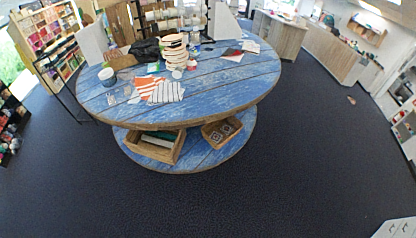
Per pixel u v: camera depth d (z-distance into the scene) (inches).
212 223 37.34
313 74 89.62
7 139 40.15
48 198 35.03
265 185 43.84
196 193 42.96
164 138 51.95
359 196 34.85
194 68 30.54
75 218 33.45
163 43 25.90
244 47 38.19
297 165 47.44
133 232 34.43
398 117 48.59
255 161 49.22
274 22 78.45
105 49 37.40
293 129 57.53
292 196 40.69
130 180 44.68
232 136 49.64
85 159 48.19
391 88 97.18
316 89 77.37
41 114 65.45
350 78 74.39
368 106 73.09
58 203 35.09
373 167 41.35
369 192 34.26
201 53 36.41
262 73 31.01
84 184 41.94
